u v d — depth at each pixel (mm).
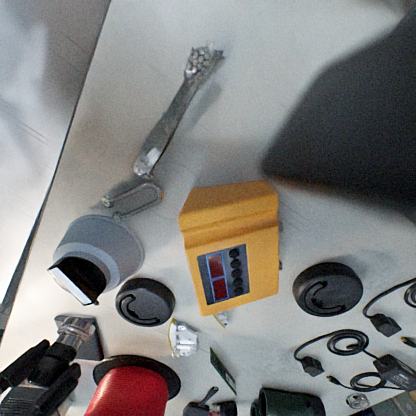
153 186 250
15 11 268
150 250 305
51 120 325
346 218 268
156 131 202
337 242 285
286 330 372
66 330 229
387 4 177
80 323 237
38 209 399
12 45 284
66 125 328
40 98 312
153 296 316
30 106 318
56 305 368
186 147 237
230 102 215
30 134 336
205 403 507
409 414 437
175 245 299
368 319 350
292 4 179
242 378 449
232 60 199
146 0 182
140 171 230
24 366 207
